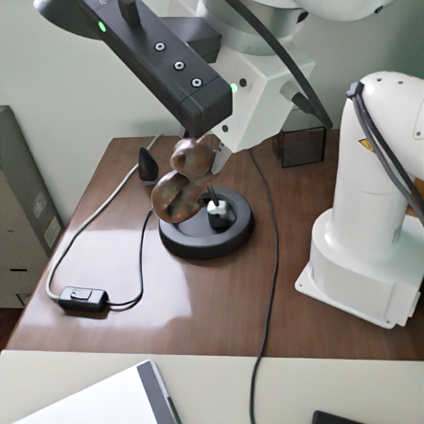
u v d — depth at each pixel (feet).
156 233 2.204
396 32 2.723
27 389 1.596
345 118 1.358
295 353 1.610
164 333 1.736
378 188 1.390
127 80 3.118
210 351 1.652
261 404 1.466
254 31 0.870
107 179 2.628
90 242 2.202
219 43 0.922
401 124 1.178
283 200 2.305
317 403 1.450
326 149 2.638
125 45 0.822
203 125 0.800
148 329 1.758
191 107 0.757
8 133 3.324
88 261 2.097
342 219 1.567
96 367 1.638
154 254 2.089
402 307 1.590
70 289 1.887
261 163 2.593
